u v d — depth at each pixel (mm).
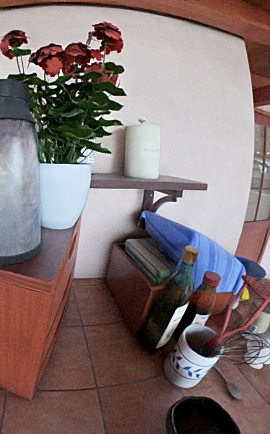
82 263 684
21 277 220
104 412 202
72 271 446
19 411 235
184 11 372
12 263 245
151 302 356
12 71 601
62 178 316
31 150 241
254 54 478
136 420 163
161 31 469
